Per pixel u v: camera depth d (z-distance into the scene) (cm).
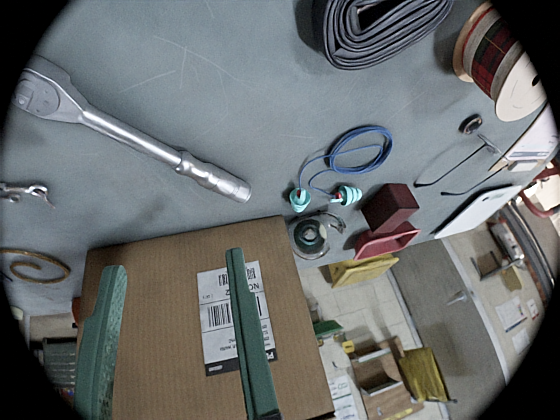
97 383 10.3
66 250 35.3
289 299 34.2
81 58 16.3
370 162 35.7
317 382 28.8
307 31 19.2
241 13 17.1
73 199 27.5
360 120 28.6
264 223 40.4
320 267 243.7
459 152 39.2
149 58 18.0
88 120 18.3
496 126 35.6
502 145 40.8
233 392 27.8
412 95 27.2
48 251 34.3
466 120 32.7
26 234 29.9
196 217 36.6
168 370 28.6
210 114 23.4
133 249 36.9
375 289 235.5
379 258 201.2
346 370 195.8
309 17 18.4
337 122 28.1
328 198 41.1
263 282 35.2
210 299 33.5
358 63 19.7
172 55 18.3
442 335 182.7
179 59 18.7
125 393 26.7
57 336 382.4
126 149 24.1
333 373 194.1
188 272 35.5
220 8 16.5
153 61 18.2
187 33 17.3
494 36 18.7
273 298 34.1
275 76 21.9
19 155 20.6
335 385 188.9
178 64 19.0
